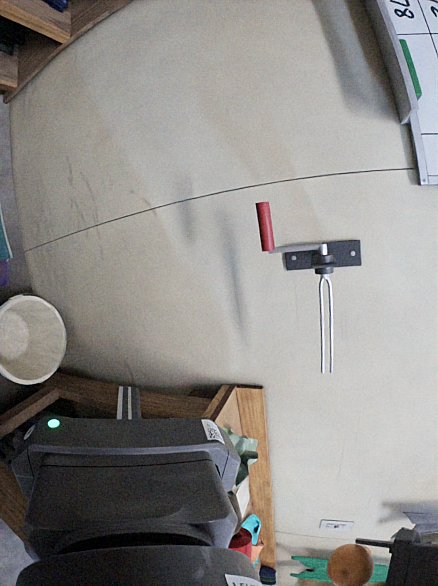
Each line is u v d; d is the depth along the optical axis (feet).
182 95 1.591
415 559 0.563
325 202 1.499
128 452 0.346
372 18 0.925
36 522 0.197
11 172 2.513
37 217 2.510
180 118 1.653
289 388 1.962
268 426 2.143
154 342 2.327
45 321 2.634
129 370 2.576
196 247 1.910
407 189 1.281
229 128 1.563
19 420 2.035
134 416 0.482
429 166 1.152
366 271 1.523
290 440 2.105
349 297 1.610
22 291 2.771
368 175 1.350
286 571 2.941
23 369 2.411
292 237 1.641
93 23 1.533
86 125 1.948
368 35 1.024
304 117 1.376
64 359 3.030
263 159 1.554
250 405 2.071
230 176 1.666
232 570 0.176
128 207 2.026
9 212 2.559
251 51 1.326
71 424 0.368
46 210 2.421
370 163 1.322
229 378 2.139
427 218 1.280
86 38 1.666
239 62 1.381
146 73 1.617
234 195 1.697
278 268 1.735
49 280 2.700
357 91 1.199
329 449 1.989
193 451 0.378
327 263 1.200
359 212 1.439
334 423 1.903
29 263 2.789
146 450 0.356
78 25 1.551
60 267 2.558
